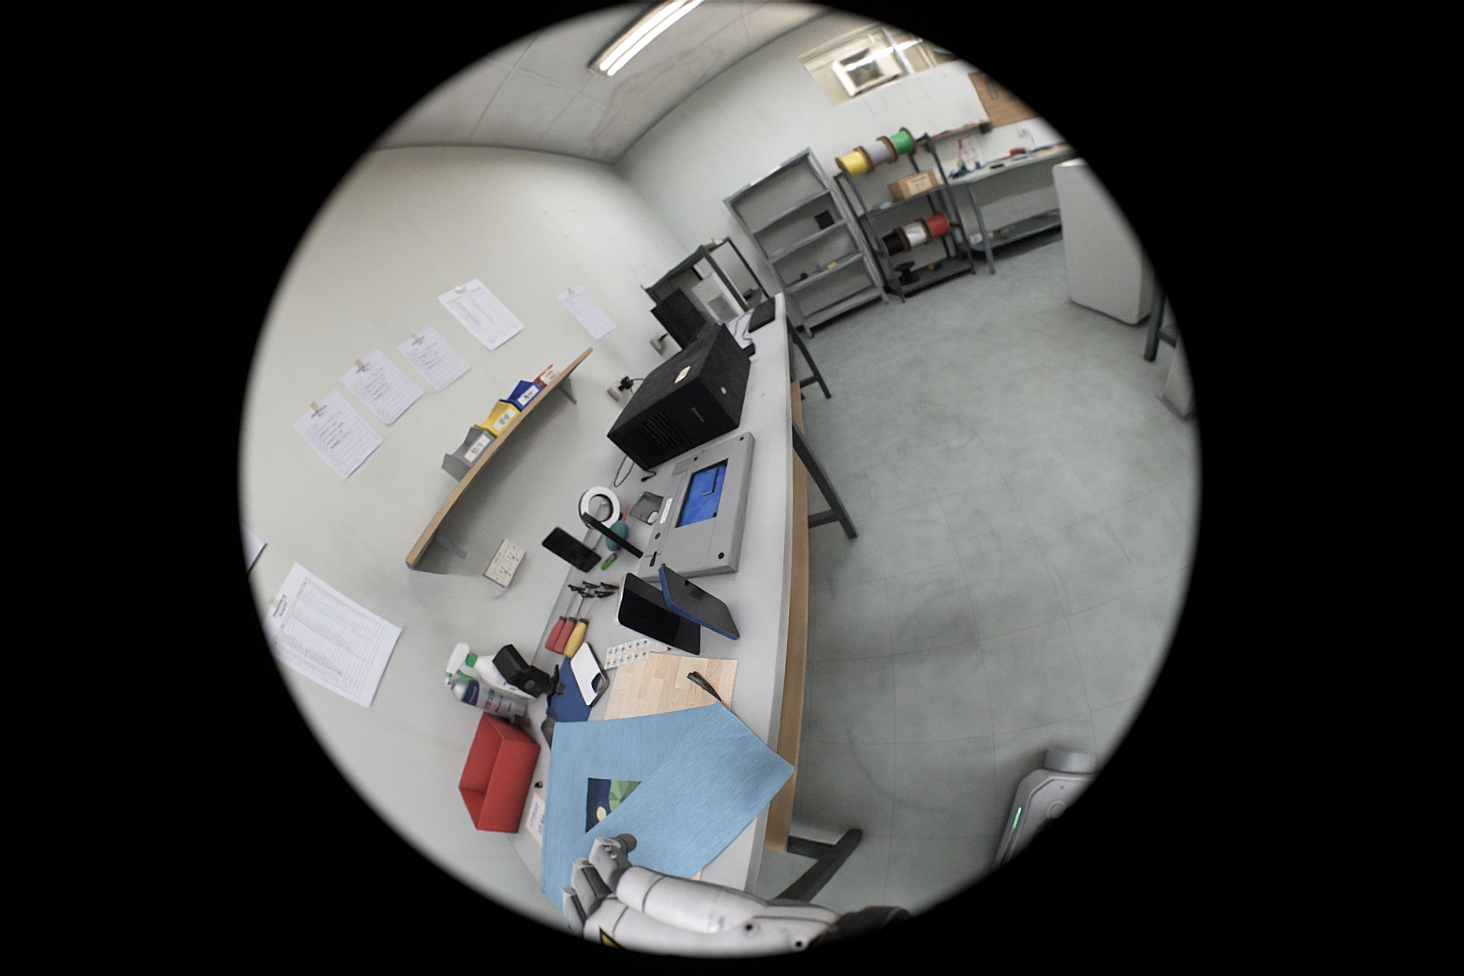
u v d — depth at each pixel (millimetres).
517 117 773
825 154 1716
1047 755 306
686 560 526
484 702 467
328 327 363
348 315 411
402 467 530
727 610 429
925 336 1749
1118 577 434
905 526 1102
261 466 216
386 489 484
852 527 1175
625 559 706
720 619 383
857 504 1328
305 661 212
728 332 969
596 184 1638
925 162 1515
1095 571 503
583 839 235
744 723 298
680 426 813
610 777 315
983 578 774
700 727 302
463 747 414
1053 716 383
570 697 488
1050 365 967
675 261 2327
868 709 749
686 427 812
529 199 1063
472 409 734
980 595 750
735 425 780
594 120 1194
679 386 725
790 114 1492
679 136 1750
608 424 1205
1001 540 798
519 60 434
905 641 827
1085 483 648
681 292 1575
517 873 296
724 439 792
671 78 1114
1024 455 888
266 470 227
